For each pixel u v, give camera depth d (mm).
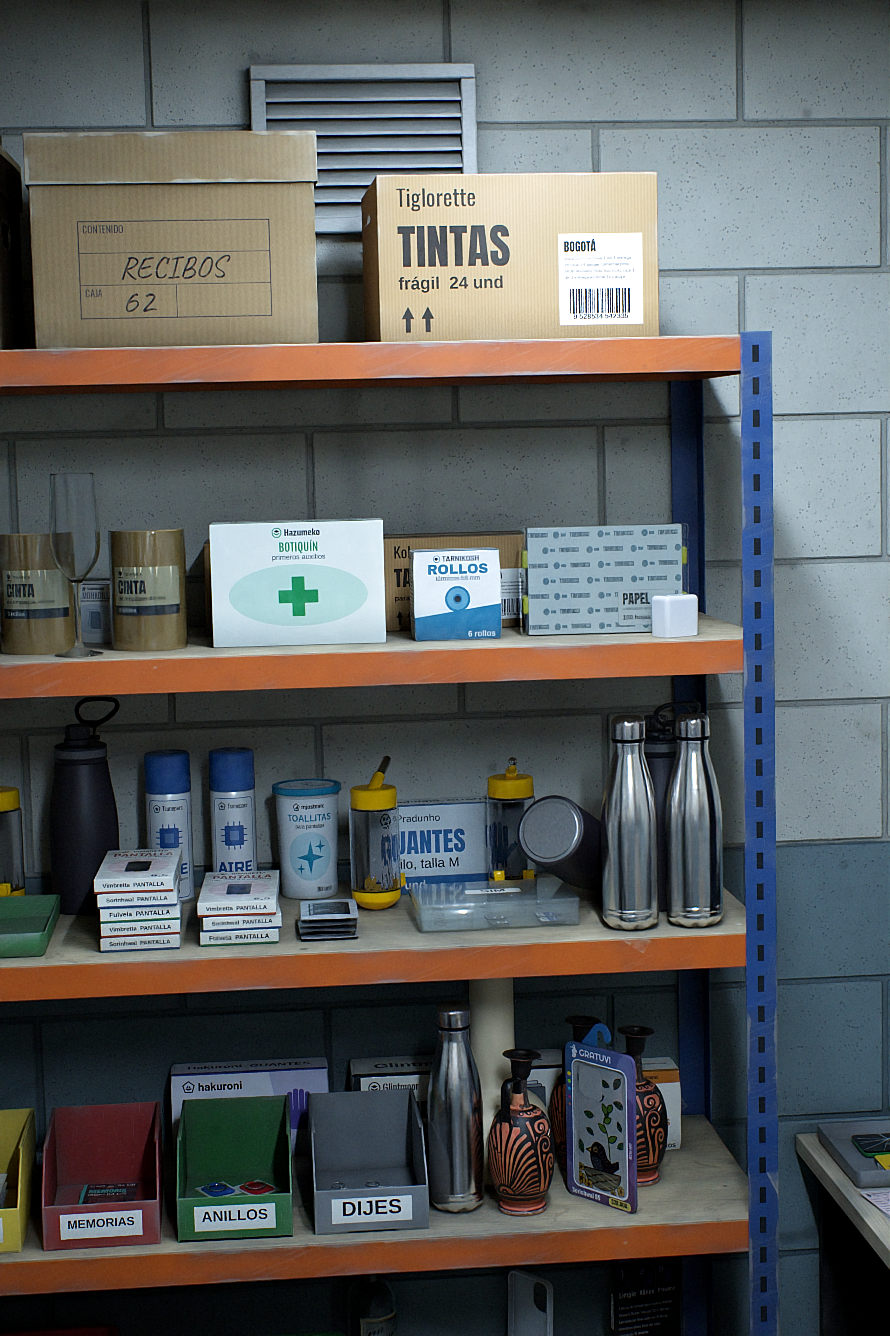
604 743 2979
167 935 2570
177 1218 2588
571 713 2970
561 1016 3009
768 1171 2619
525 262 2557
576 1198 2709
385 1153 2826
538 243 2556
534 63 2869
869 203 2931
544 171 2886
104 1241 2581
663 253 2912
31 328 2843
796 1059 3048
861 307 2945
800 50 2901
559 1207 2679
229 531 2575
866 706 3004
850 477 2968
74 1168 2788
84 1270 2554
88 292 2487
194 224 2492
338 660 2507
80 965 2516
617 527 2631
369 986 2979
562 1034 3012
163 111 2831
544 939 2577
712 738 2988
